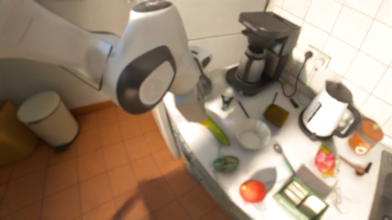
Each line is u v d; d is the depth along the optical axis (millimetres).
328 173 372
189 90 265
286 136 504
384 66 587
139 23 144
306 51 739
